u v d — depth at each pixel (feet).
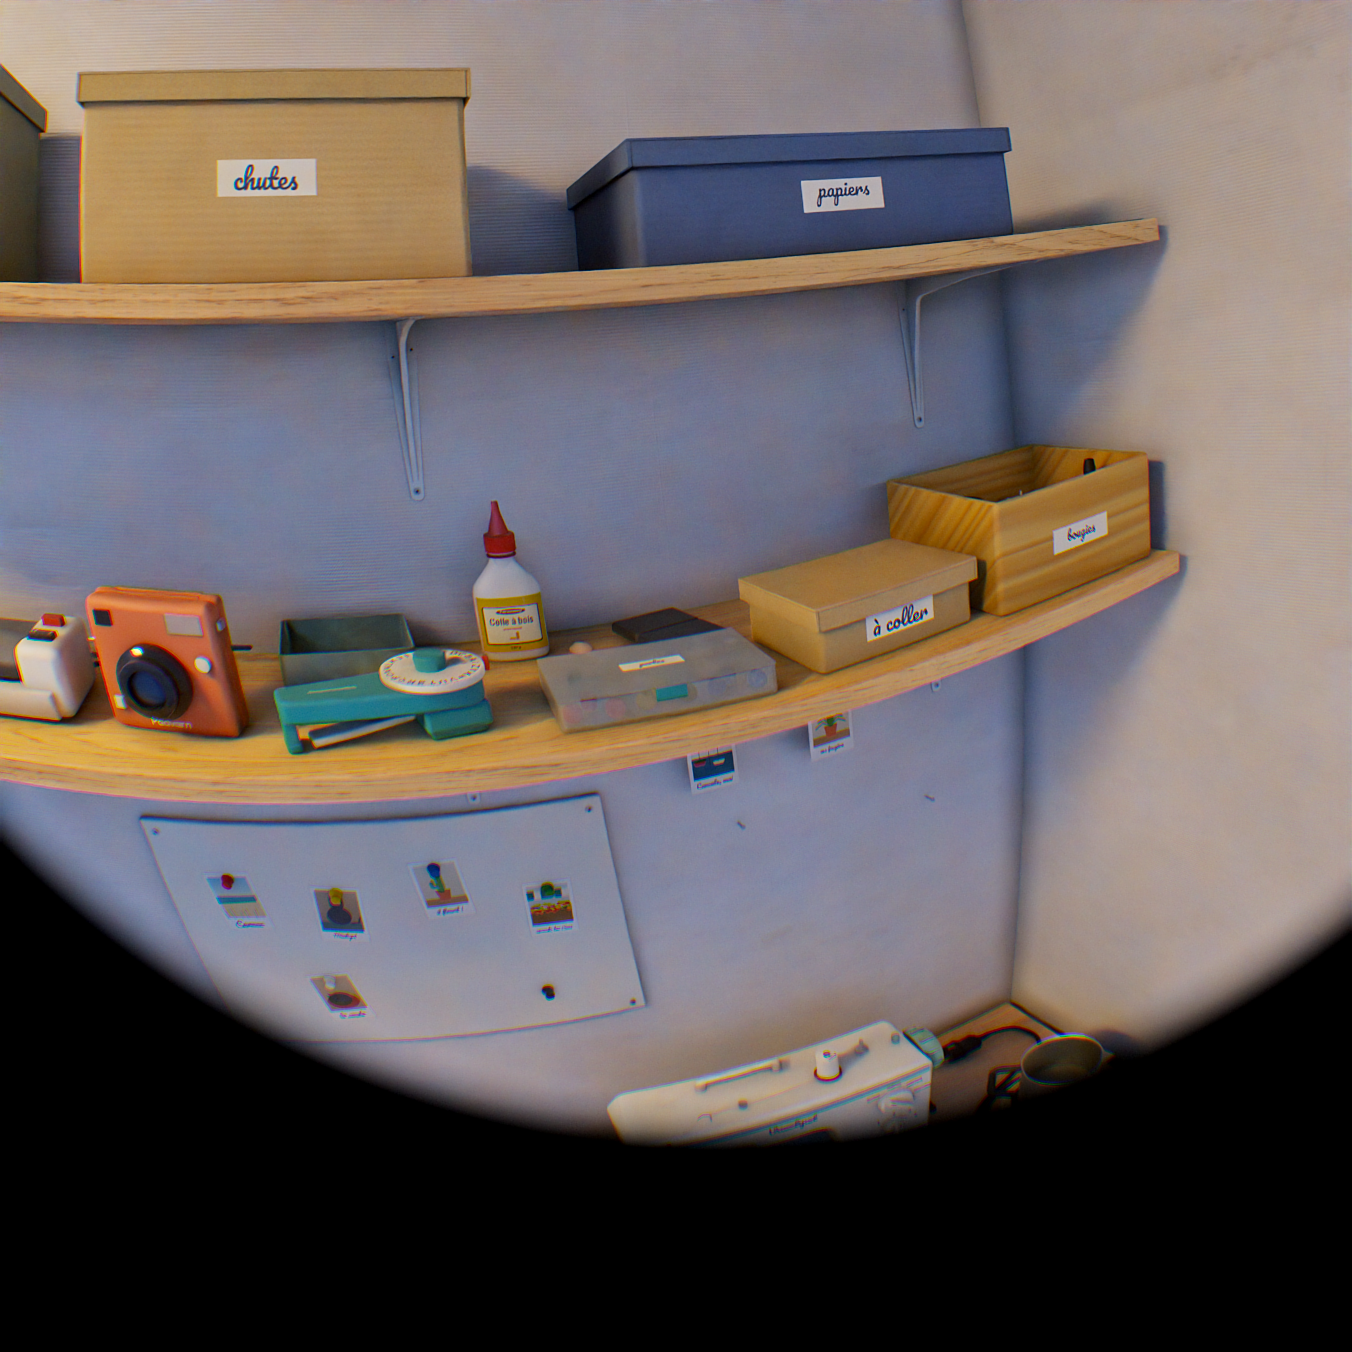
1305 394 2.179
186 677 1.547
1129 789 2.532
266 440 2.377
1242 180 2.450
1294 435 2.197
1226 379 2.467
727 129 3.197
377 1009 1.846
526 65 2.961
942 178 2.448
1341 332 2.081
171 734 1.509
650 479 2.822
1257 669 2.152
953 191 2.452
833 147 2.337
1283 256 2.296
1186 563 2.521
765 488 2.966
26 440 2.034
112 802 1.784
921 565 2.353
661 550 2.779
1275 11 2.318
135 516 2.138
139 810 1.819
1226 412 2.454
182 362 2.321
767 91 3.291
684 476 2.868
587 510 2.719
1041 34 3.299
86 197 1.620
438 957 2.025
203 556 2.200
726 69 3.245
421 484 2.532
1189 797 2.259
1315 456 2.114
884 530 3.101
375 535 2.441
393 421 2.550
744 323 3.068
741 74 3.264
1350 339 2.050
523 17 2.991
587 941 2.245
